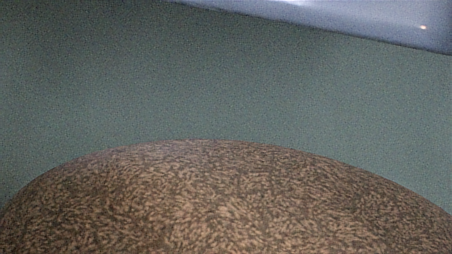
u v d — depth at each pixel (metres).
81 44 0.264
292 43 0.281
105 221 0.085
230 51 0.276
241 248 0.083
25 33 0.258
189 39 0.272
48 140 0.267
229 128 0.281
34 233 0.085
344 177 0.094
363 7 0.183
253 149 0.096
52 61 0.262
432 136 0.301
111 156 0.092
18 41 0.258
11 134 0.263
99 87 0.268
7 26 0.256
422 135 0.300
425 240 0.090
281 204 0.087
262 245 0.084
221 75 0.277
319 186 0.091
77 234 0.084
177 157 0.091
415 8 0.180
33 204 0.088
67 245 0.083
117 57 0.267
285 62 0.282
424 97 0.297
